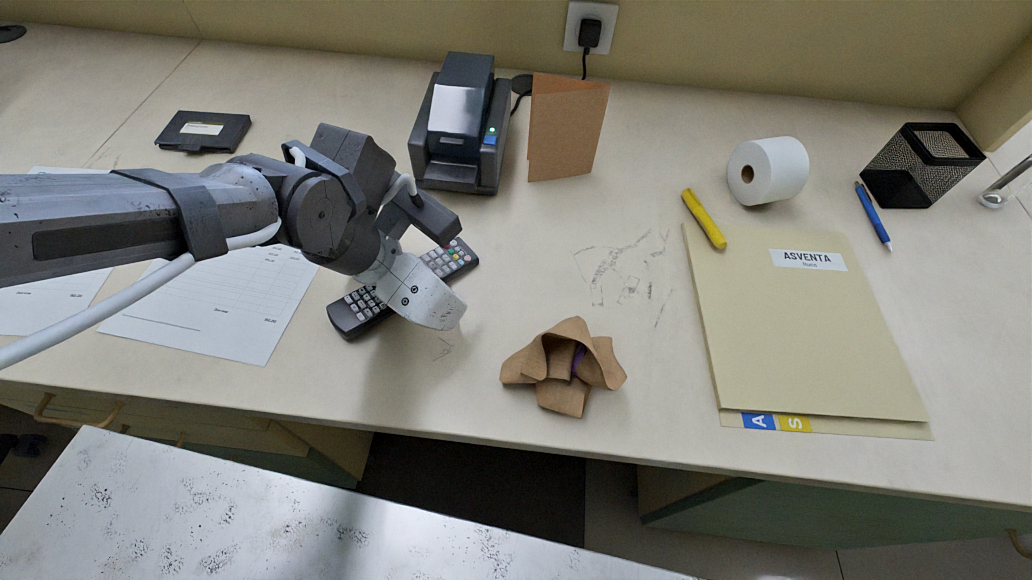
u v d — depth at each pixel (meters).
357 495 0.423
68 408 0.652
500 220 0.644
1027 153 0.771
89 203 0.193
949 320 0.576
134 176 0.230
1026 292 0.605
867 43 0.754
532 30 0.797
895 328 0.567
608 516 1.099
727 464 0.467
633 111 0.798
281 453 0.764
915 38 0.739
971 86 0.793
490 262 0.602
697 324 0.560
